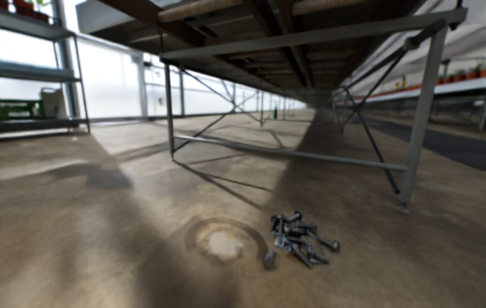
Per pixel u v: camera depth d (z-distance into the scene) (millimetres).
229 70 2558
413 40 560
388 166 605
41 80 1950
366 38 718
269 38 705
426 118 540
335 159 675
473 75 3150
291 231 449
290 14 542
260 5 527
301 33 651
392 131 2729
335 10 904
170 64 965
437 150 1514
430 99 529
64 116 1822
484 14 5155
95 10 944
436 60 510
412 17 516
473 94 4114
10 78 1755
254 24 1085
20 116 1590
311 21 1028
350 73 2226
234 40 816
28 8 1523
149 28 1170
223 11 919
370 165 629
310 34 639
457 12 476
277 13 949
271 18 644
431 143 1827
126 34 1279
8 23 1604
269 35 690
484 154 1418
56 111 1907
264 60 1839
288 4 503
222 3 523
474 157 1317
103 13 918
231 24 1094
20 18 1455
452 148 1612
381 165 614
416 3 674
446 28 491
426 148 1587
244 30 1176
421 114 543
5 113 1511
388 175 689
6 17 1486
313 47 1474
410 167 576
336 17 974
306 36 645
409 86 5319
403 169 588
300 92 5418
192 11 572
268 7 600
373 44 1290
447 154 1385
